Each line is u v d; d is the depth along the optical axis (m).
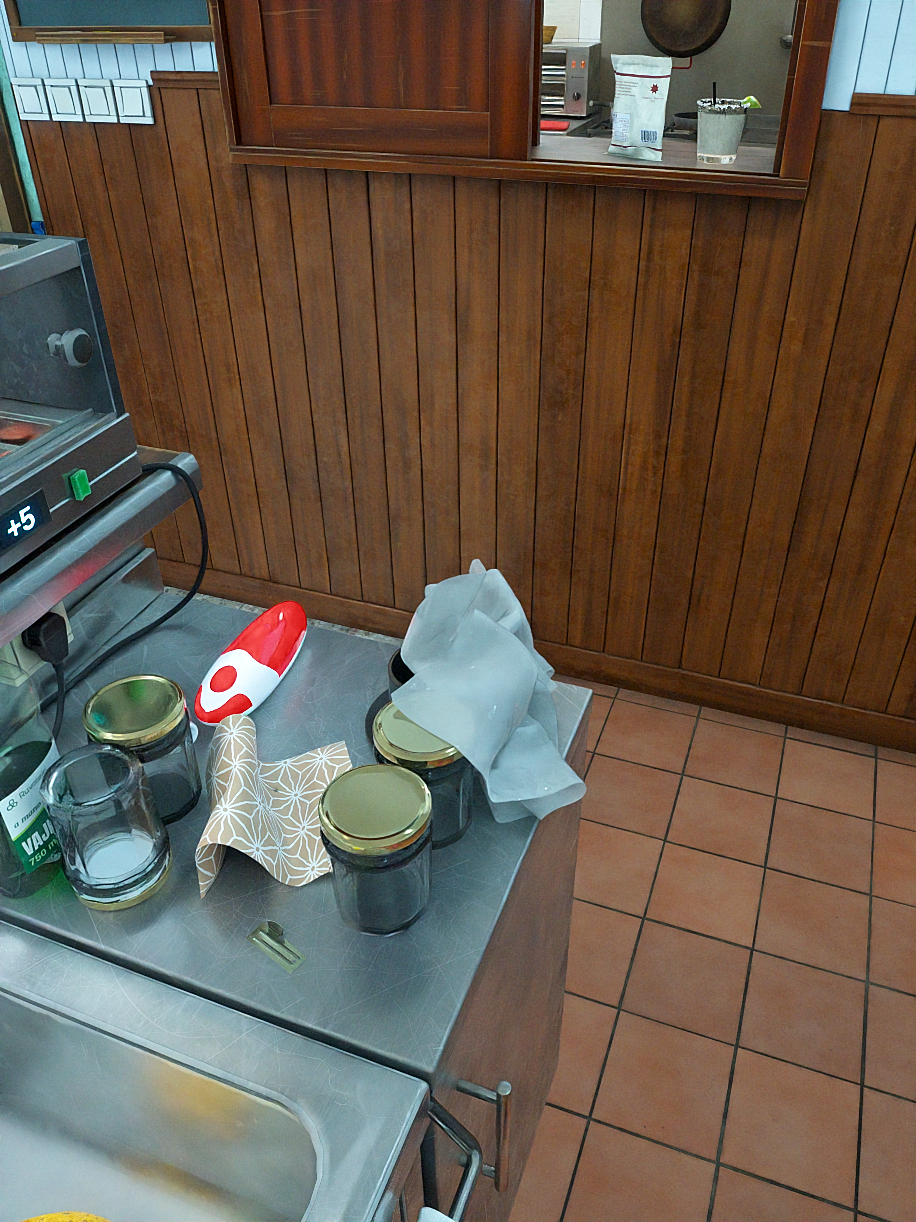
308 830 0.815
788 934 1.734
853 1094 1.486
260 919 0.754
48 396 0.917
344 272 1.980
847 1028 1.579
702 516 1.997
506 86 1.639
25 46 1.954
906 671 2.019
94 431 0.875
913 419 1.731
